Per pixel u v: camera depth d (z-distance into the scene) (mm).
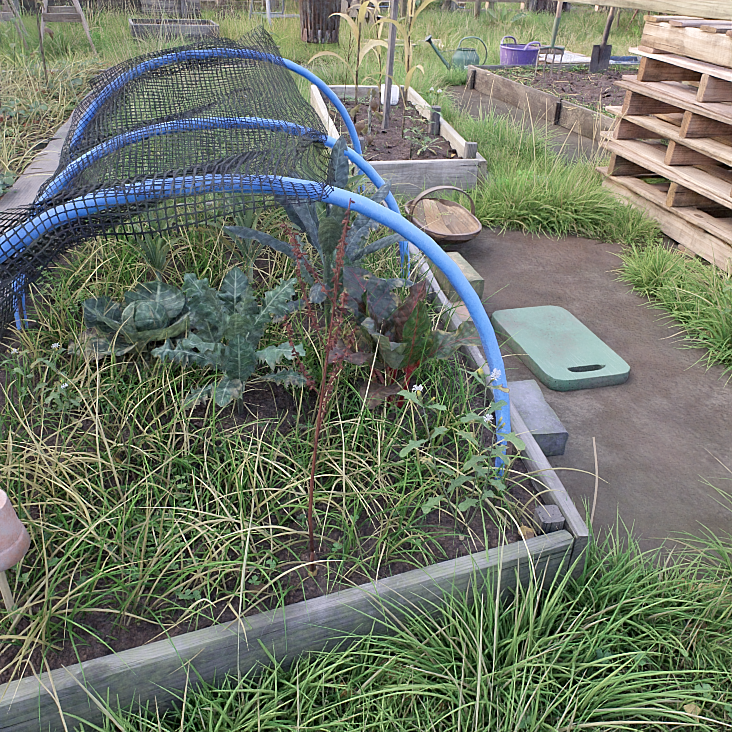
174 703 961
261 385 1514
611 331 2072
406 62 3149
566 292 2290
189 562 1048
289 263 1995
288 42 6456
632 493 1462
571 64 5554
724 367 1921
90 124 1840
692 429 1666
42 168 2531
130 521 1067
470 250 2564
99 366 1520
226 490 1102
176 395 1358
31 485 1208
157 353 1311
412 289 1403
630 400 1761
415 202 2505
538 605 1170
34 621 938
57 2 6890
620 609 1157
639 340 2032
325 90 2280
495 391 1213
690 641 1122
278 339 1582
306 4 6251
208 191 964
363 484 1234
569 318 2056
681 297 2090
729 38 2342
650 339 2040
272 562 1023
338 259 841
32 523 1024
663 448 1598
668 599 1076
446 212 2707
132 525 1159
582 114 4146
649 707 1024
